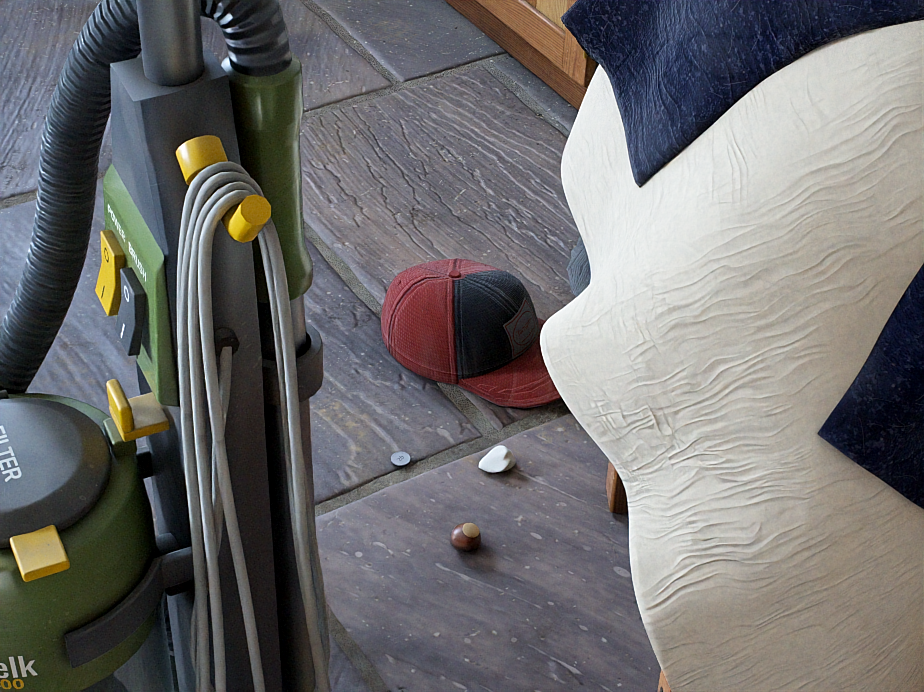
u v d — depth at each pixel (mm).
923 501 1074
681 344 1058
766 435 1061
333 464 1814
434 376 1919
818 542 1086
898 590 1134
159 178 843
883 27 1002
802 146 1022
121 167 897
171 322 885
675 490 1110
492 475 1808
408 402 1896
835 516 1075
